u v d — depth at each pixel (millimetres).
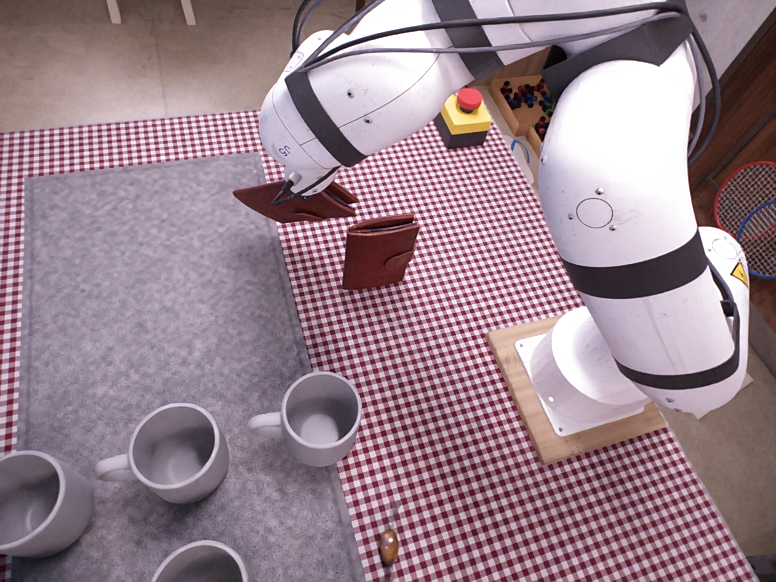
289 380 624
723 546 597
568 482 610
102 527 519
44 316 624
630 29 305
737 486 1447
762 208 1540
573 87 315
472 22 312
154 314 644
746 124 1577
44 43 1988
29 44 1974
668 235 285
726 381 365
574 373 587
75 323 624
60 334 615
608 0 294
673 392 380
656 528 597
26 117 1786
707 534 602
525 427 635
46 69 1918
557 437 624
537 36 324
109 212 713
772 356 1631
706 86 1678
